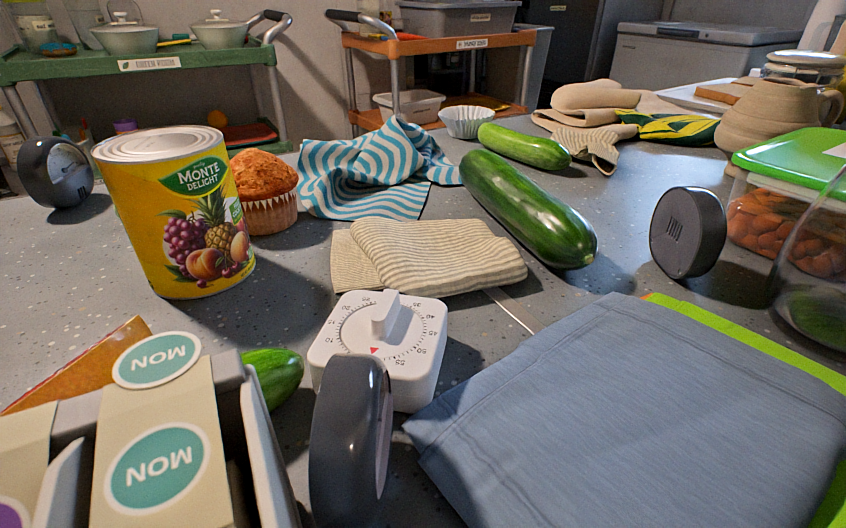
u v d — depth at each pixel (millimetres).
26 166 388
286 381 215
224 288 315
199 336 275
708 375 226
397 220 406
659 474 180
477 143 606
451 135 630
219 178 287
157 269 293
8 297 309
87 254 357
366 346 229
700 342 246
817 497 173
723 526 162
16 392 237
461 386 232
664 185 482
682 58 2801
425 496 190
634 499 171
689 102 783
